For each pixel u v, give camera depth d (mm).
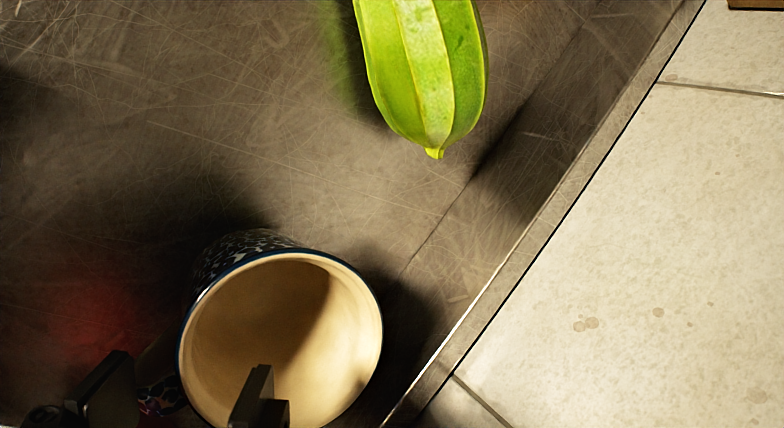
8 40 217
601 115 292
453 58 258
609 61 313
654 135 283
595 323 247
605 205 282
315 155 298
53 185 243
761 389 177
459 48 259
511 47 335
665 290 230
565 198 291
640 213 263
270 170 290
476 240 308
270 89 279
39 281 250
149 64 250
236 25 263
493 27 326
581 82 321
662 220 251
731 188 232
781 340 181
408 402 280
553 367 249
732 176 235
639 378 216
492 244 297
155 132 259
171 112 260
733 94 258
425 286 317
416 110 267
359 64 296
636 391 213
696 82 281
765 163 225
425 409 290
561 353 251
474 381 278
